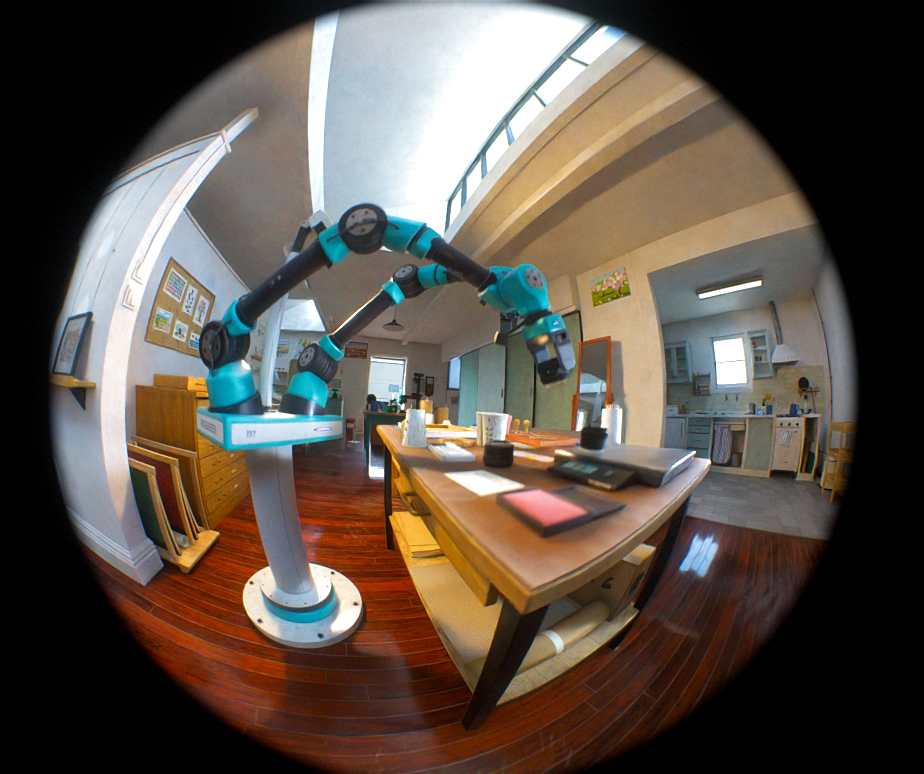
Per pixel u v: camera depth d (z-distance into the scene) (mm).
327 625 485
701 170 436
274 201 1268
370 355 6501
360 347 6390
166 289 705
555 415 3056
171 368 968
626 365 2083
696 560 621
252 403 481
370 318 852
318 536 1199
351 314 4691
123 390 269
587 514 215
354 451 4025
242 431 411
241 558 685
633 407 1980
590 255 2177
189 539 503
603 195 1231
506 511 272
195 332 1254
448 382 7286
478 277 509
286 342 5610
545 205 1458
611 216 1449
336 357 856
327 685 228
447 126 1276
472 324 5237
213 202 876
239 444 400
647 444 1772
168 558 307
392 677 335
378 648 464
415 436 718
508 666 164
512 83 702
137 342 521
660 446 1643
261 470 545
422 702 242
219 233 1335
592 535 189
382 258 2671
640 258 1747
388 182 1962
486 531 221
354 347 6329
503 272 706
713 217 756
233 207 1088
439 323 5284
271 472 563
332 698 182
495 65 487
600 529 198
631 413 1998
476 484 383
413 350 6953
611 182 1053
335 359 862
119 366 237
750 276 1005
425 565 799
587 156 837
